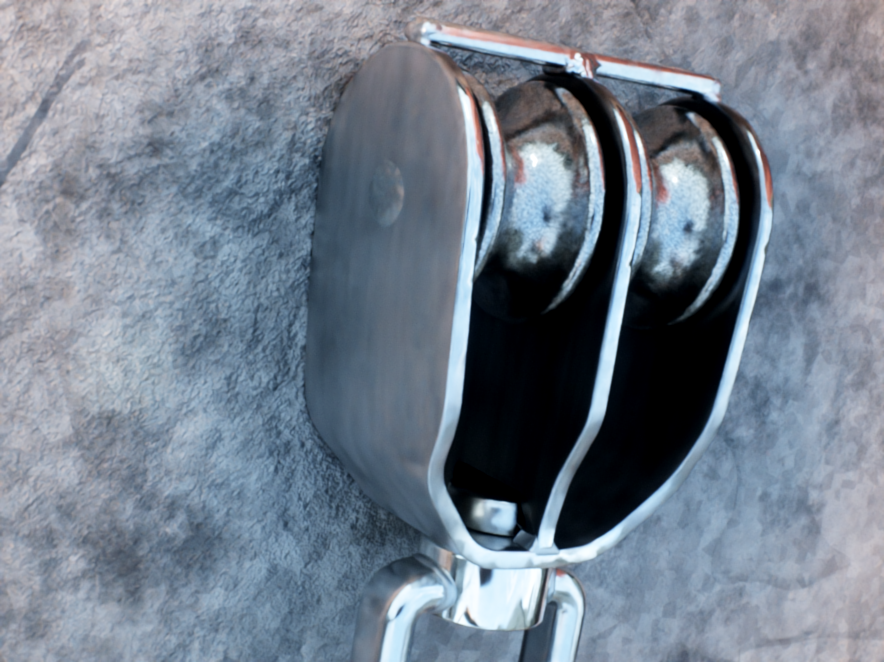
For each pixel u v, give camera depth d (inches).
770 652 8.33
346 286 5.86
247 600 6.33
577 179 5.60
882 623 8.84
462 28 5.57
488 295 6.03
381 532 6.64
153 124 5.62
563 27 6.56
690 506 7.71
